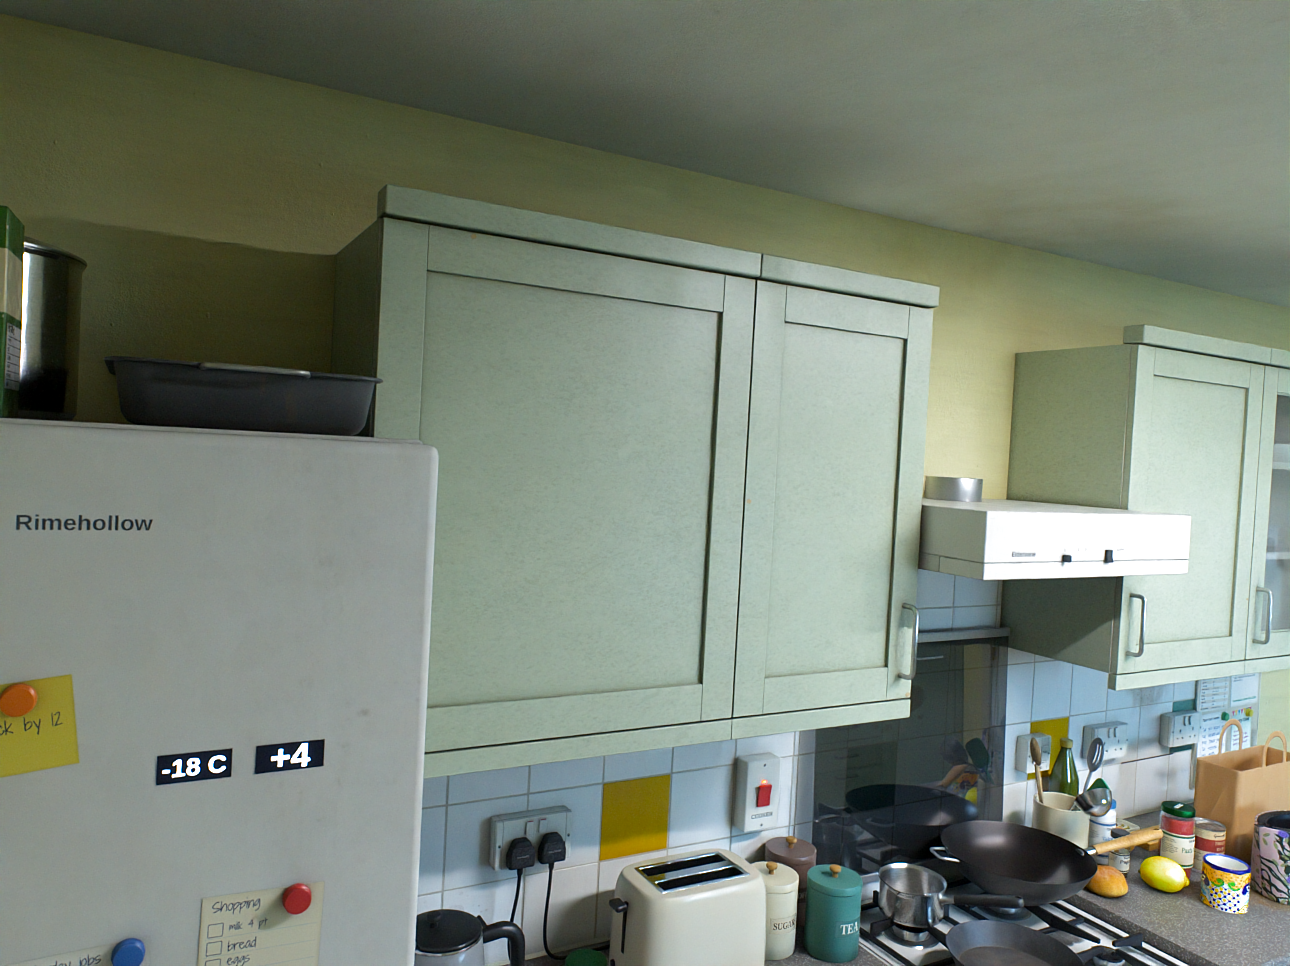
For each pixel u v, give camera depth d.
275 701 0.849
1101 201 1.848
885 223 2.040
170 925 0.815
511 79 1.389
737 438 1.490
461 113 1.544
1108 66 1.238
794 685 1.571
